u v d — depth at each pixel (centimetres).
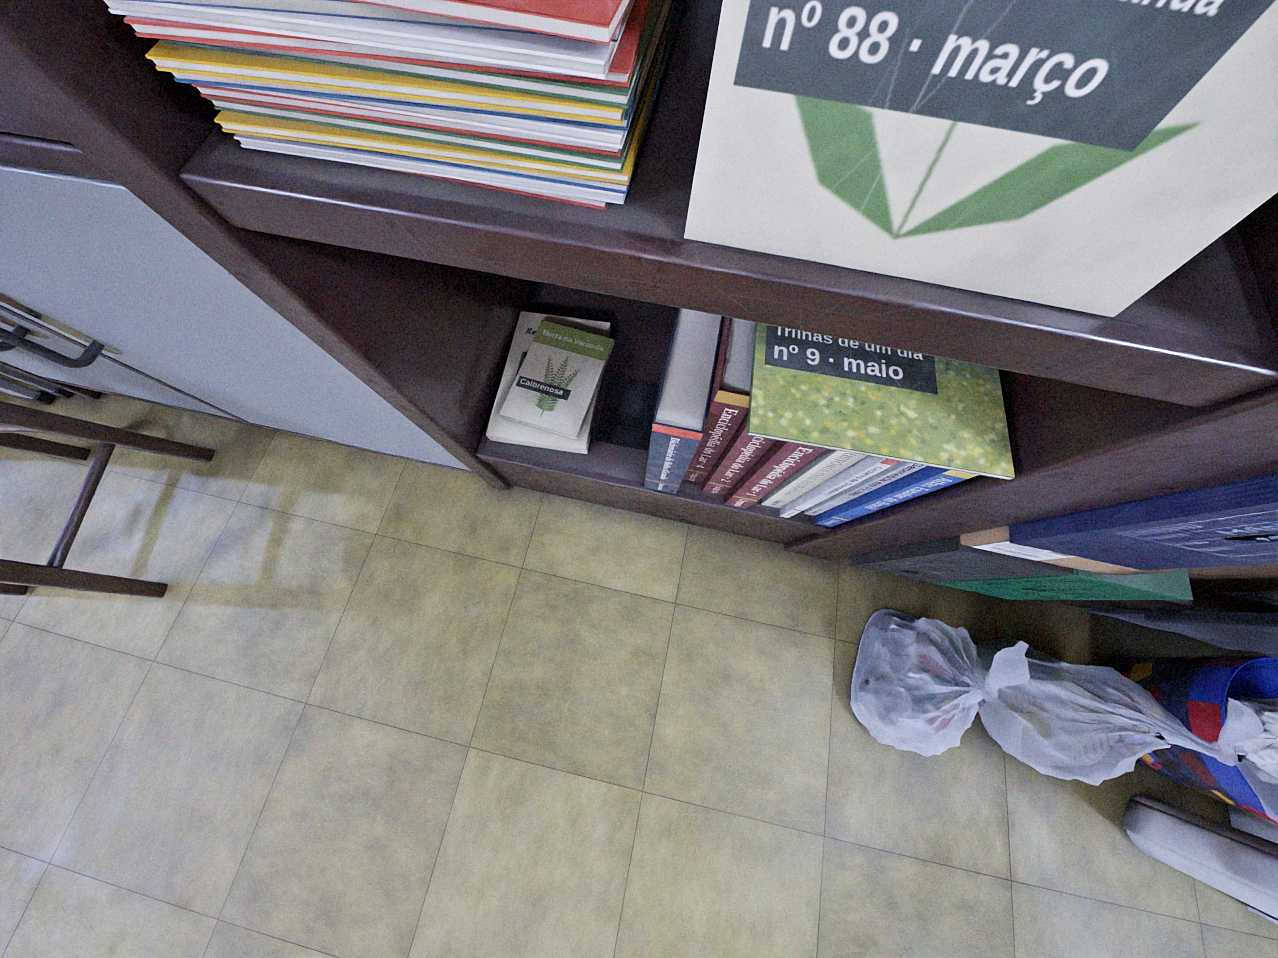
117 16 18.1
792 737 70.1
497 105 16.5
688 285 21.1
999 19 12.1
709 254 19.9
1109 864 64.5
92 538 79.4
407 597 76.7
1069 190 15.3
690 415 40.4
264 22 15.3
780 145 16.0
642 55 16.8
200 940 60.0
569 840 64.9
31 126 19.7
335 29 15.1
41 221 27.6
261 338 38.5
